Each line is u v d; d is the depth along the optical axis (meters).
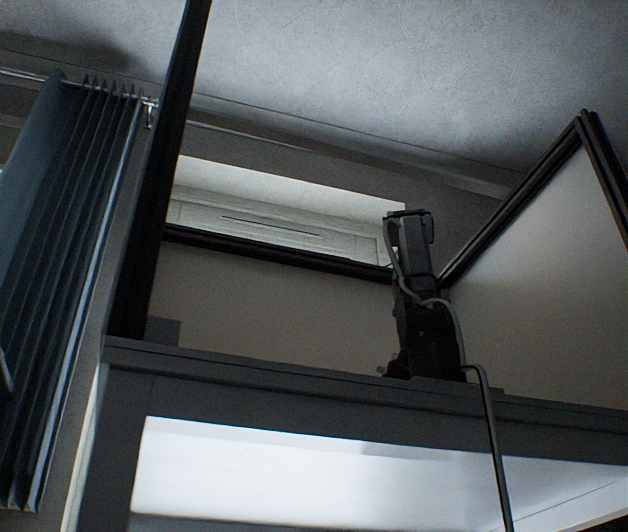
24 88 1.950
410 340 0.873
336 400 0.690
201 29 1.010
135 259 0.697
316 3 1.809
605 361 1.179
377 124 2.211
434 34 1.900
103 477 0.555
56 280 1.500
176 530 1.190
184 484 0.988
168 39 1.905
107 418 0.589
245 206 2.151
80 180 1.627
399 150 2.302
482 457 0.729
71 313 1.458
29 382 1.265
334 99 2.115
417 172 1.513
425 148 2.309
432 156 2.333
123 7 1.808
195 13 1.045
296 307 1.692
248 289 1.672
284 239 2.150
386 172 2.280
